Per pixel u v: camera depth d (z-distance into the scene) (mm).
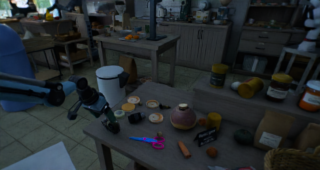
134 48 1786
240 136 686
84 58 3379
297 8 2506
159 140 722
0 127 1877
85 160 1501
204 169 601
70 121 1971
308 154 545
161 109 922
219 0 3179
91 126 799
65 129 1852
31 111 2141
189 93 1076
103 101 618
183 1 3185
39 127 1879
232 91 822
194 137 738
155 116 852
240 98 765
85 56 3386
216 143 708
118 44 1877
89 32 3657
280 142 625
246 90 749
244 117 789
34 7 3706
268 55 2816
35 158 651
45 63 3443
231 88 850
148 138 722
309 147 572
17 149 1607
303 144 584
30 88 418
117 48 1909
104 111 625
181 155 653
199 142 686
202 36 3024
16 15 3322
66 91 505
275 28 2612
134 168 1065
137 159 643
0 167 1437
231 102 791
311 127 564
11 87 378
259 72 3031
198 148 684
